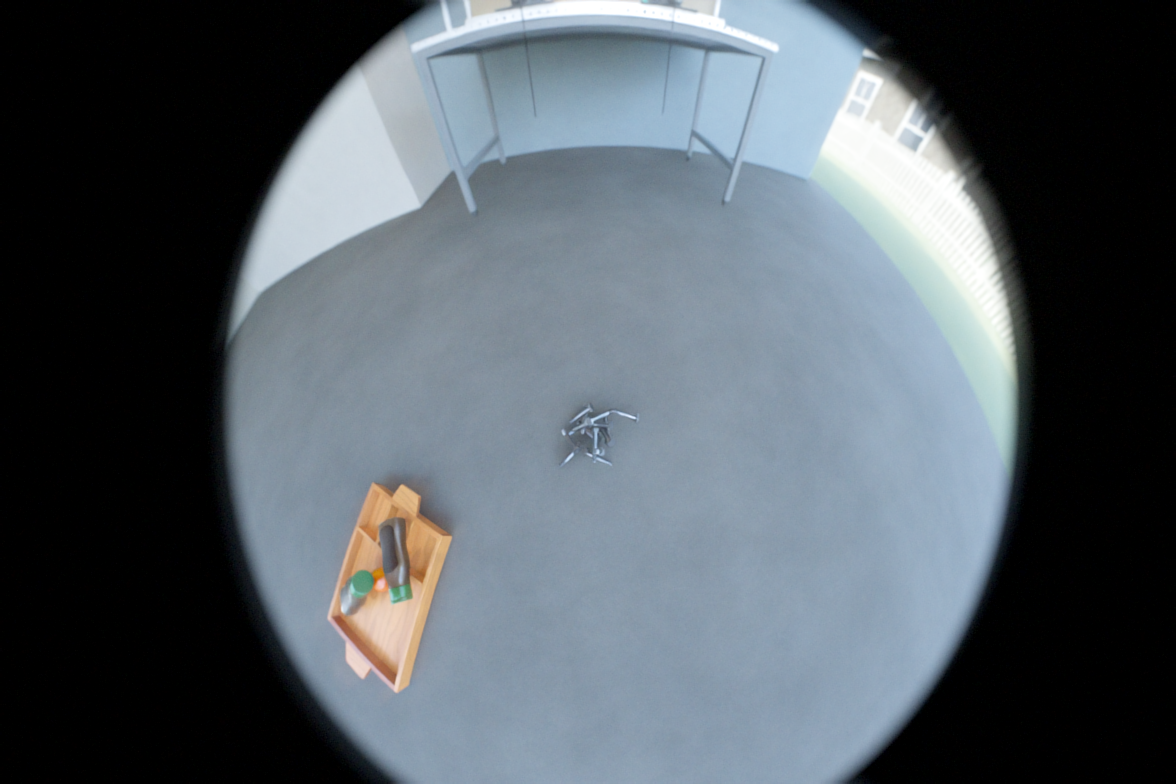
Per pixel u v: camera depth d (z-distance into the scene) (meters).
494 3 0.607
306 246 1.039
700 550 0.532
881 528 0.533
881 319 0.954
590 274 0.899
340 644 0.342
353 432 0.600
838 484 0.596
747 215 1.226
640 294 0.860
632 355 0.747
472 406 0.660
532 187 1.273
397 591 0.363
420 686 0.351
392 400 0.655
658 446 0.635
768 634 0.444
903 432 0.675
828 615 0.448
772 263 1.022
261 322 0.866
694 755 0.329
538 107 1.317
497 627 0.440
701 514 0.567
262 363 0.709
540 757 0.319
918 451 0.642
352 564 0.419
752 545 0.535
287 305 0.914
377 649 0.351
